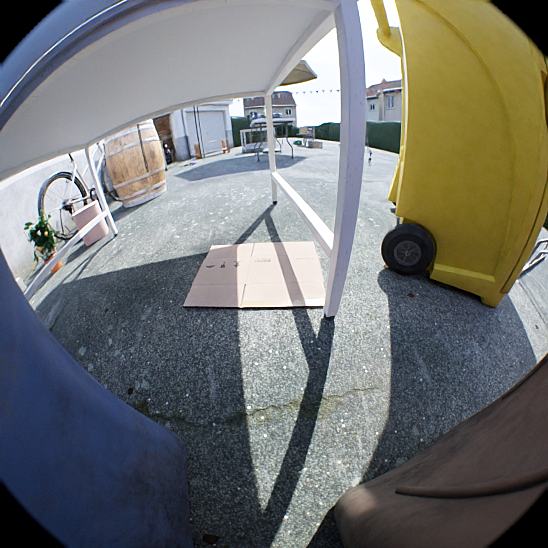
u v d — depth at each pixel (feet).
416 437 0.831
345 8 0.296
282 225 3.274
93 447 0.246
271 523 0.517
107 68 0.523
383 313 1.739
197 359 1.490
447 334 1.423
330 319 1.723
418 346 1.402
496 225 1.176
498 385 0.836
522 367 0.804
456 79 0.644
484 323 1.390
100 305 1.993
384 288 1.998
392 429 0.932
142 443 0.478
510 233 1.051
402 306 1.776
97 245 3.542
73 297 2.128
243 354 1.528
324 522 0.495
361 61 0.526
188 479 0.730
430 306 1.721
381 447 0.851
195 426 1.051
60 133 1.039
